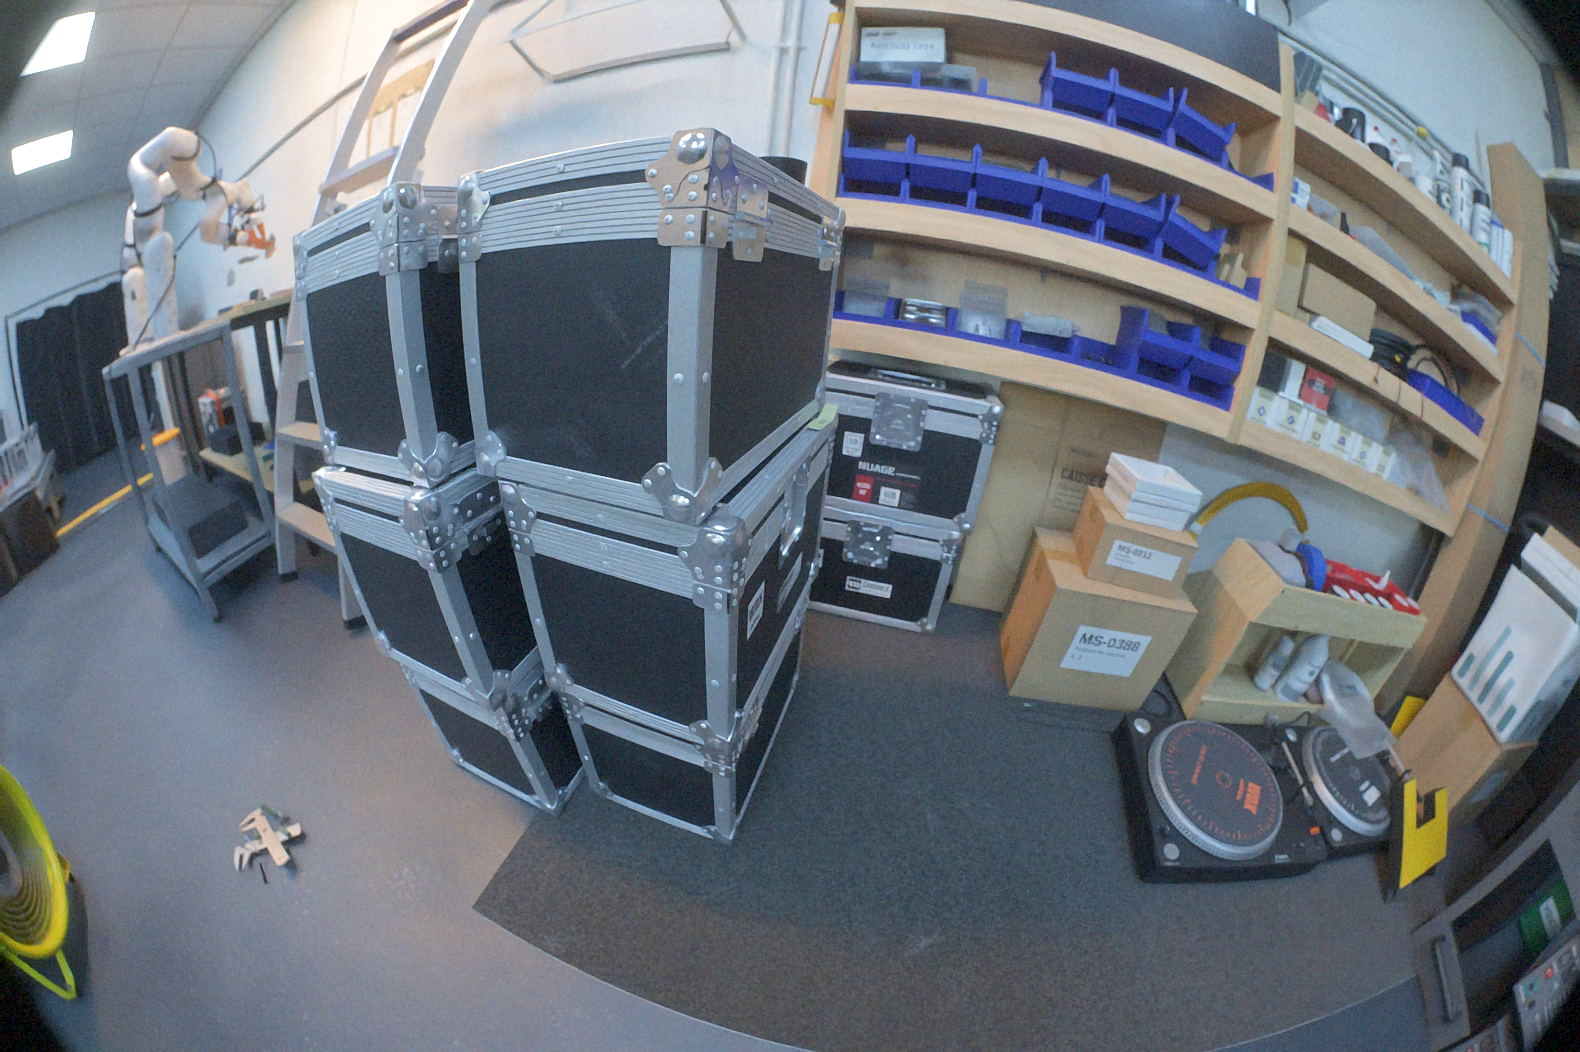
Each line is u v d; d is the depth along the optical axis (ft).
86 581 2.037
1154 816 2.011
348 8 2.473
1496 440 1.441
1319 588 2.366
